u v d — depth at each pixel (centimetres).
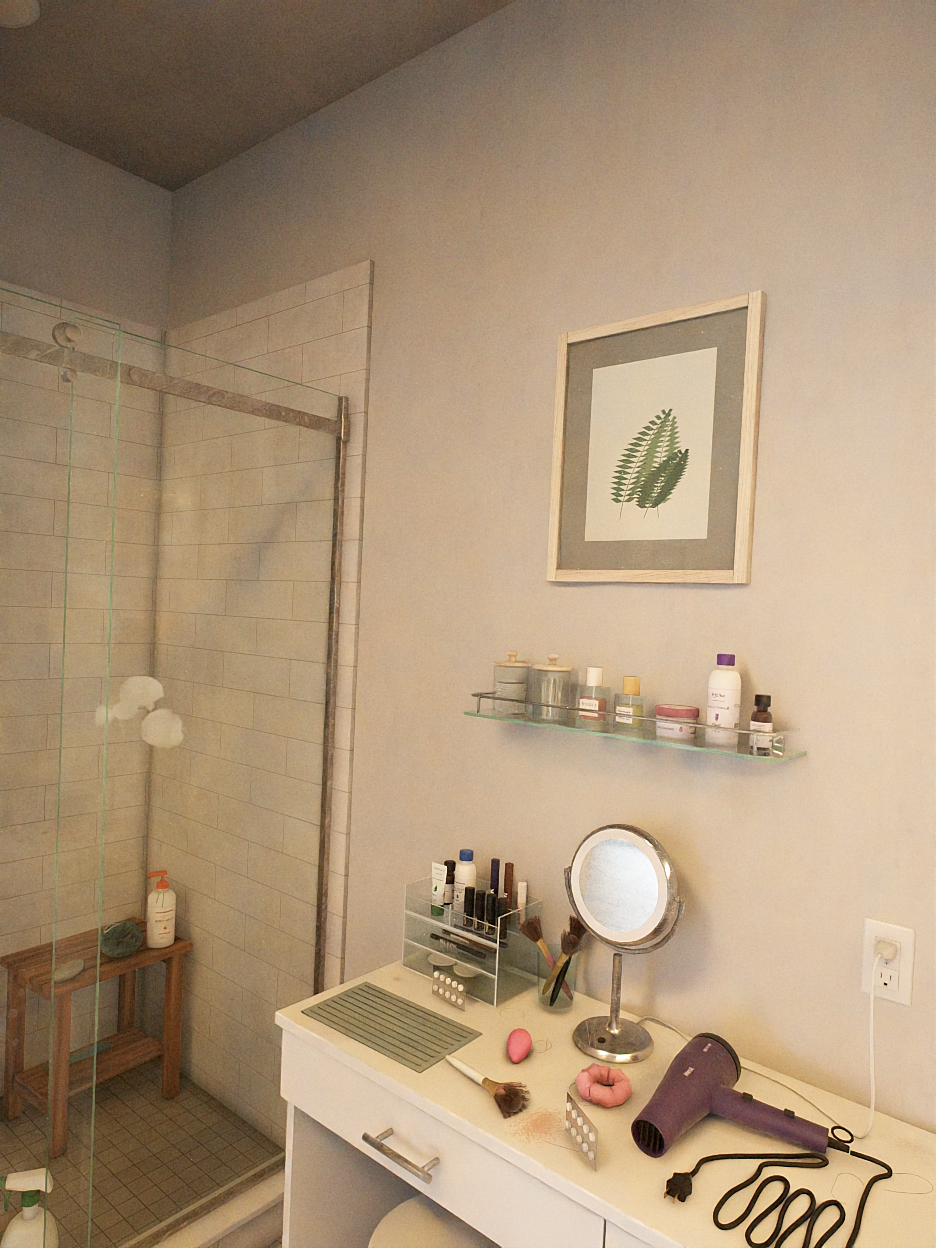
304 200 214.2
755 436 135.0
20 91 208.5
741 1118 113.8
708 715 131.4
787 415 133.1
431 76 185.1
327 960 203.0
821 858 129.0
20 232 224.1
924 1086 119.4
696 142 143.7
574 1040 137.0
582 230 158.8
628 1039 135.1
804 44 131.9
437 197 183.6
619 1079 122.9
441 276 182.6
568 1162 107.3
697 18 143.8
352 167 202.2
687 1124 111.6
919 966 120.0
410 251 188.9
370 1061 128.9
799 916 131.1
